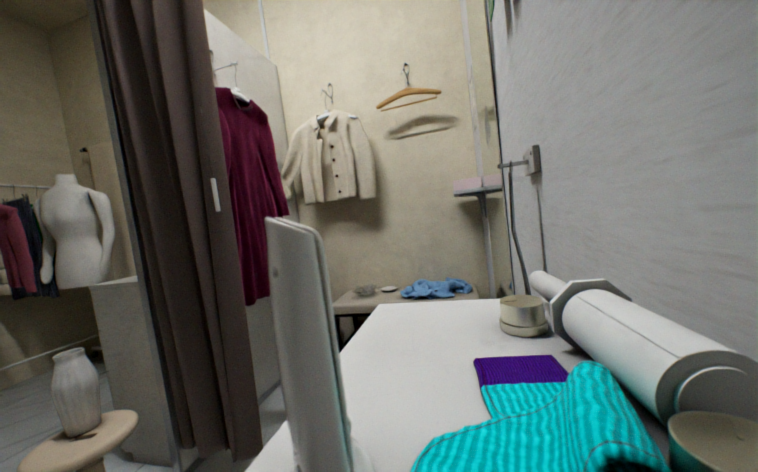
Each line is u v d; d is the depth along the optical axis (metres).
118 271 2.572
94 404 1.049
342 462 0.105
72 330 2.582
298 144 1.946
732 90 0.157
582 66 0.321
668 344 0.140
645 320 0.164
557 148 0.422
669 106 0.203
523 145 0.614
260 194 1.552
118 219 2.498
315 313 0.101
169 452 1.191
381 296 1.792
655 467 0.110
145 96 1.004
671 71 0.198
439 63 1.811
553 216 0.472
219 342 1.007
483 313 0.345
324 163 1.967
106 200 1.980
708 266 0.185
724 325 0.178
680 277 0.210
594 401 0.133
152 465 1.227
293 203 2.104
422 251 1.952
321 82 2.017
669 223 0.215
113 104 1.027
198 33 0.954
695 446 0.108
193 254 1.014
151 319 1.076
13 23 2.427
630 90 0.243
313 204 2.122
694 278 0.197
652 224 0.234
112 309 1.194
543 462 0.134
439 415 0.183
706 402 0.127
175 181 0.979
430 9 1.793
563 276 0.456
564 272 0.450
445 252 1.914
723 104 0.163
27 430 1.599
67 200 1.902
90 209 1.979
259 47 2.110
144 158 0.994
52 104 2.614
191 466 1.161
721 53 0.161
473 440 0.154
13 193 2.325
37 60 2.547
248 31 2.119
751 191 0.153
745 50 0.149
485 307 0.364
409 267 1.986
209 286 0.991
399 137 1.917
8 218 1.949
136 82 0.991
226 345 1.004
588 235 0.352
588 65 0.308
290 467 0.158
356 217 2.048
